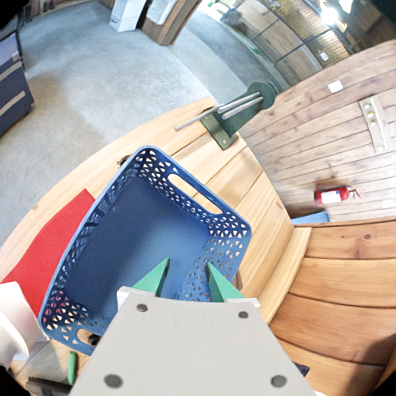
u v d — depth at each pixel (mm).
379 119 579
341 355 108
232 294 118
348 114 792
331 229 399
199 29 1869
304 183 1551
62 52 738
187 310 74
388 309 97
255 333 56
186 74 1495
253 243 390
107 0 821
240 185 393
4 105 341
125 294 88
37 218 167
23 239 145
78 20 739
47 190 752
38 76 636
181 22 1076
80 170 218
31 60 525
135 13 893
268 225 431
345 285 235
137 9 839
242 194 392
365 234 280
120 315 58
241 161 408
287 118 1232
